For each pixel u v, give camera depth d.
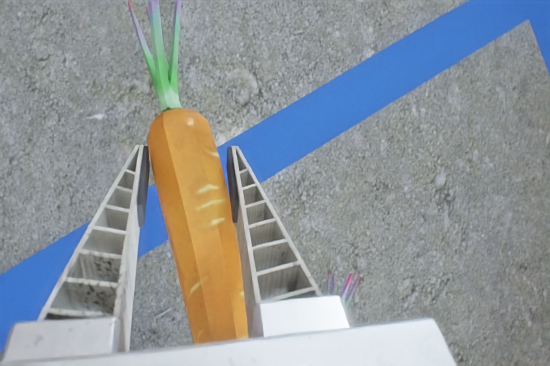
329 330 0.092
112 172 0.303
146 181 0.155
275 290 0.127
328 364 0.085
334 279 0.331
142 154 0.160
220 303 0.154
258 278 0.120
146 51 0.172
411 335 0.094
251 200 0.156
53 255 0.293
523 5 0.371
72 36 0.300
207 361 0.082
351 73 0.338
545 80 0.374
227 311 0.155
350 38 0.339
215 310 0.153
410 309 0.342
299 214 0.327
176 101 0.169
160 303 0.306
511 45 0.368
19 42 0.293
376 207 0.339
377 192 0.340
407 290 0.342
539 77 0.372
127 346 0.116
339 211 0.333
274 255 0.134
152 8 0.163
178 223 0.155
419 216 0.346
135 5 0.309
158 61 0.166
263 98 0.325
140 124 0.307
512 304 0.360
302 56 0.331
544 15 0.375
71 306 0.114
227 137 0.319
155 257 0.306
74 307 0.115
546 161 0.371
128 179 0.150
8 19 0.292
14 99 0.291
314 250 0.329
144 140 0.307
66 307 0.111
